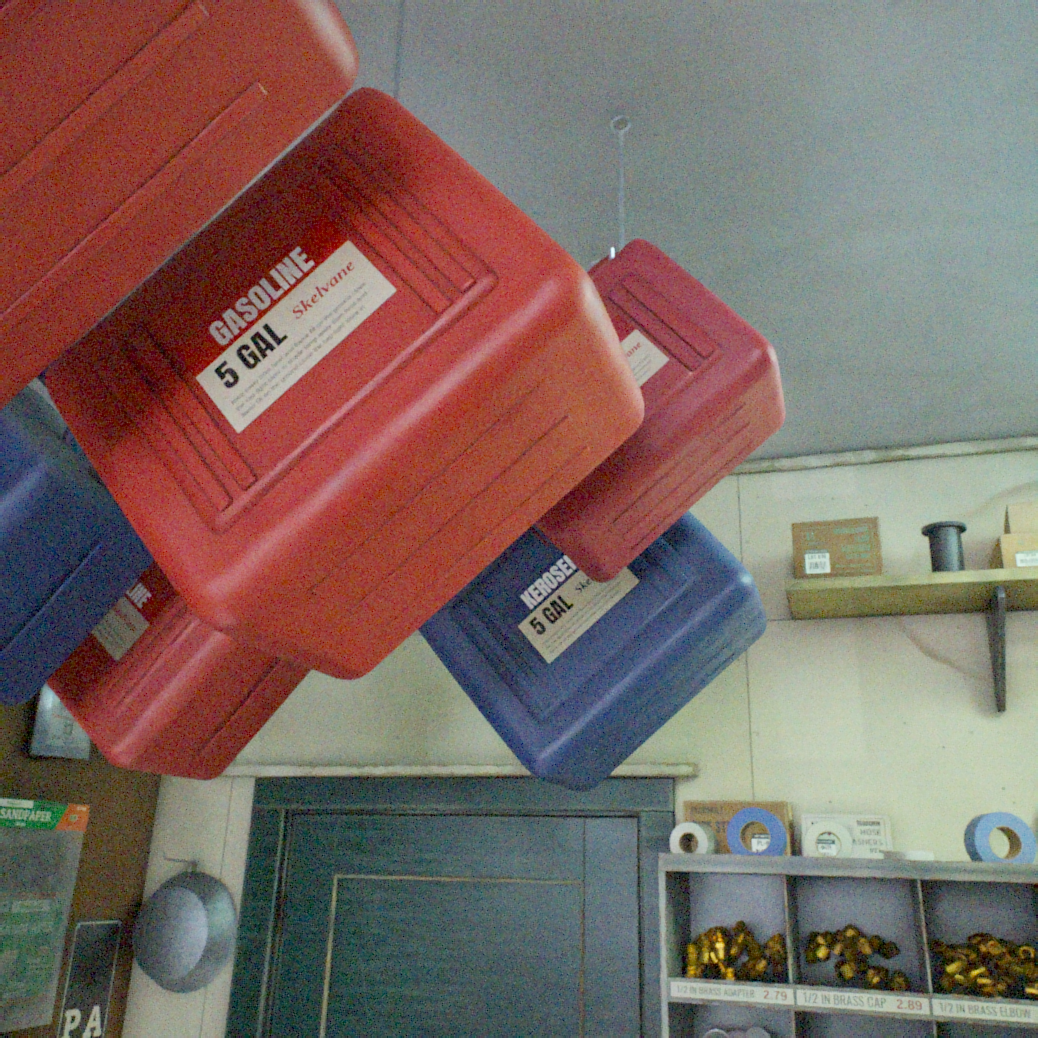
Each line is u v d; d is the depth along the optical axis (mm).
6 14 493
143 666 1337
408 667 2423
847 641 2146
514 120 1310
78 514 1140
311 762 2416
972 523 2151
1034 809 1946
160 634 1350
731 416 1029
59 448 1181
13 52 508
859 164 1372
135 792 2429
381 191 744
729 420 1031
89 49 530
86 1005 2233
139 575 1271
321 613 749
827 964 1955
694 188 1427
